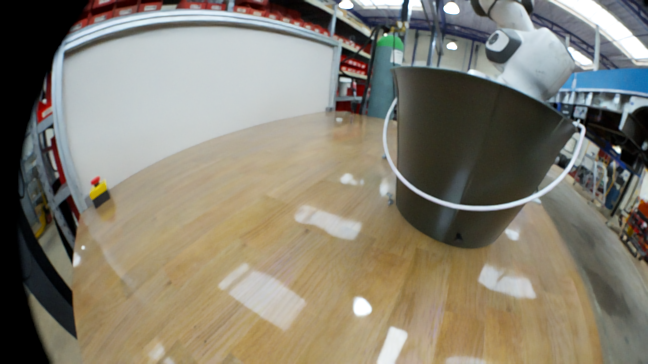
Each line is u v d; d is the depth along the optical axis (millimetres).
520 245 319
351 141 712
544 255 299
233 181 387
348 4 5559
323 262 247
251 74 705
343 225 312
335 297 208
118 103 217
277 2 1062
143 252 183
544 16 3703
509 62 202
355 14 10658
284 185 393
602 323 704
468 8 6669
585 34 2629
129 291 126
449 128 199
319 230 295
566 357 126
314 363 144
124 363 56
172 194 317
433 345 169
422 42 12973
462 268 262
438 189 254
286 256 245
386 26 1239
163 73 331
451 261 272
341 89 2667
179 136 520
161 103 386
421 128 230
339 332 174
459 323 190
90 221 165
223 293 181
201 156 503
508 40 181
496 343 165
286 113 1048
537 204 505
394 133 933
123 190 294
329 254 259
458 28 10329
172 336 117
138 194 294
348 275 235
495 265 271
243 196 344
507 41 183
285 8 1141
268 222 294
